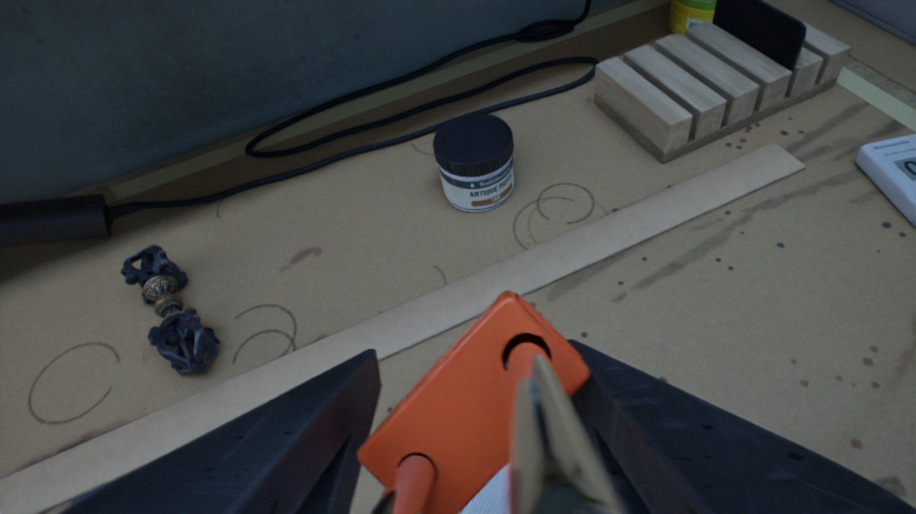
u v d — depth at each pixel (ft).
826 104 1.799
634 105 1.720
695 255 1.494
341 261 1.618
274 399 0.303
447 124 1.644
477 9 2.126
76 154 1.891
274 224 1.741
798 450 0.221
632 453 0.260
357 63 2.078
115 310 1.599
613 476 0.306
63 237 1.684
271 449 0.250
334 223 1.715
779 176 1.617
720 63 1.753
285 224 1.736
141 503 0.211
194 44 1.811
